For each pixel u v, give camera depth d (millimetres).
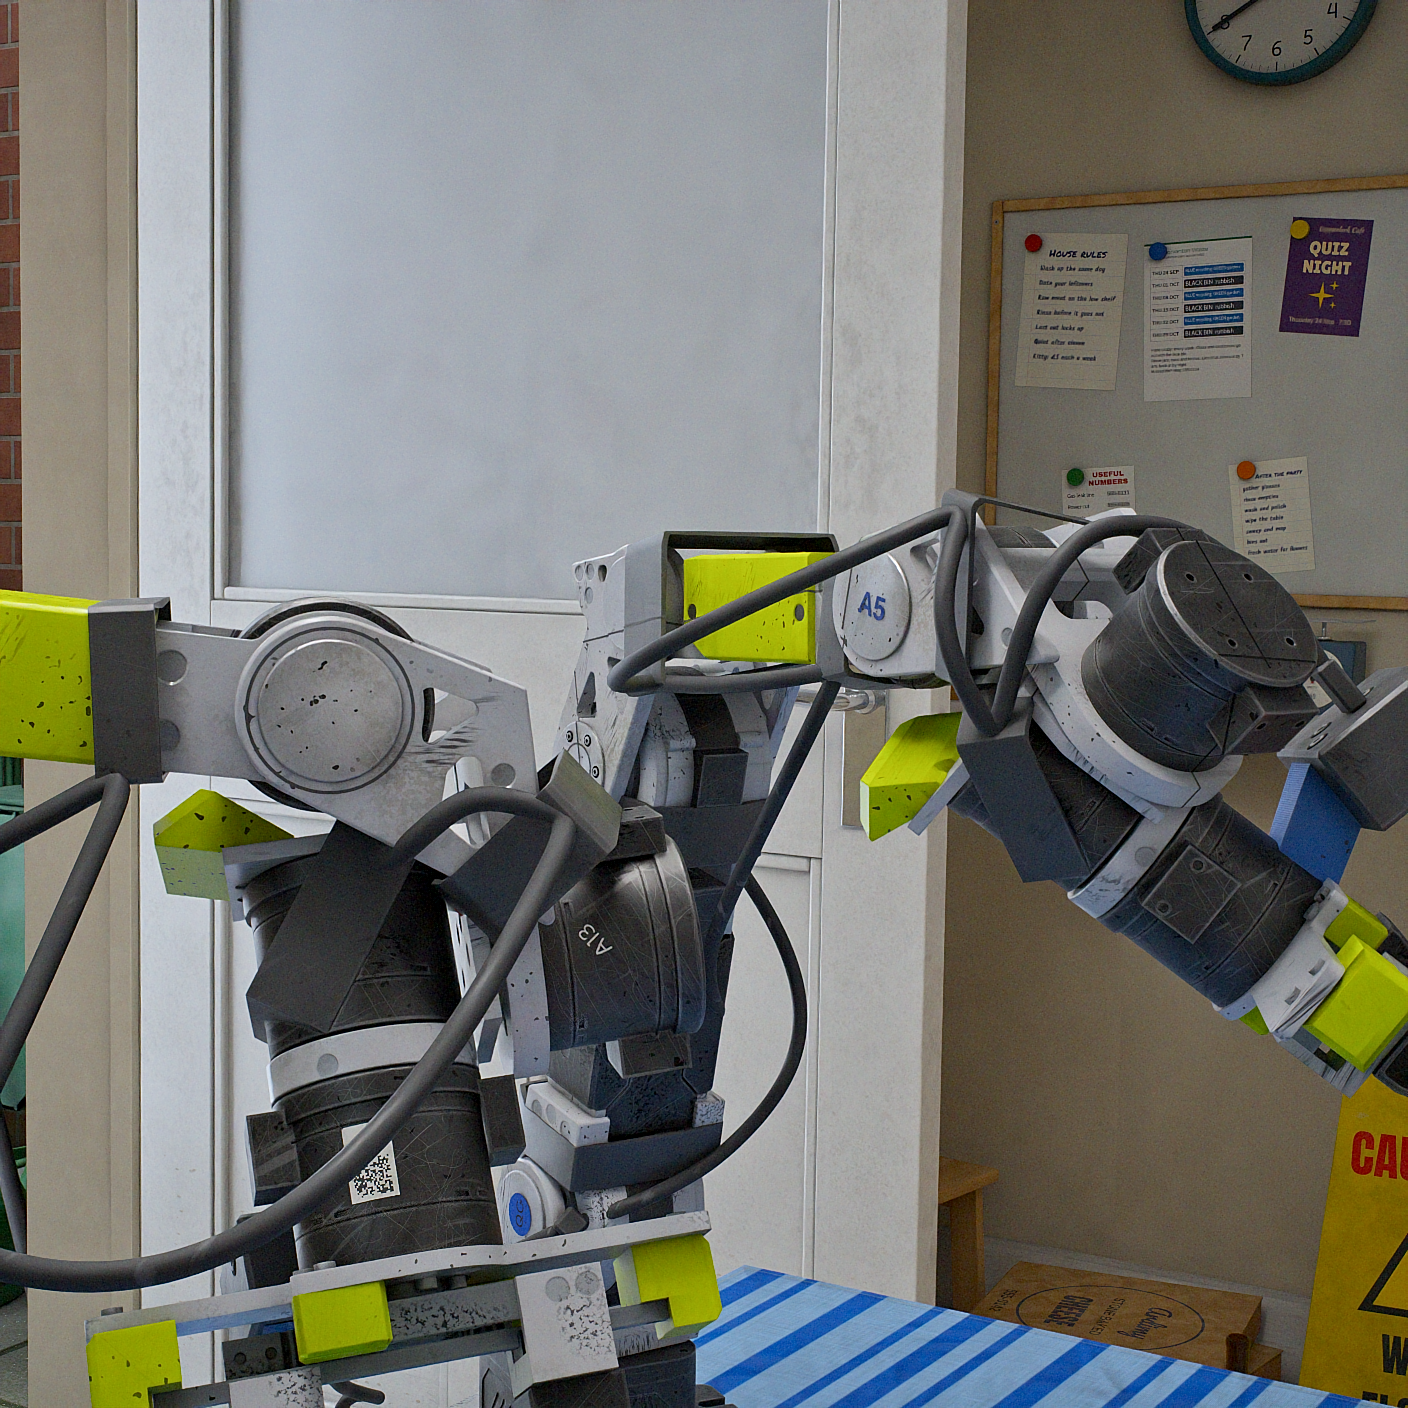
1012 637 695
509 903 594
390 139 2679
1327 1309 2704
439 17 2744
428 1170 590
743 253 3383
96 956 2496
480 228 2836
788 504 1978
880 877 1932
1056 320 3137
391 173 2184
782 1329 1236
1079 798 714
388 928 612
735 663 945
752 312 1986
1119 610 700
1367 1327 2682
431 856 592
